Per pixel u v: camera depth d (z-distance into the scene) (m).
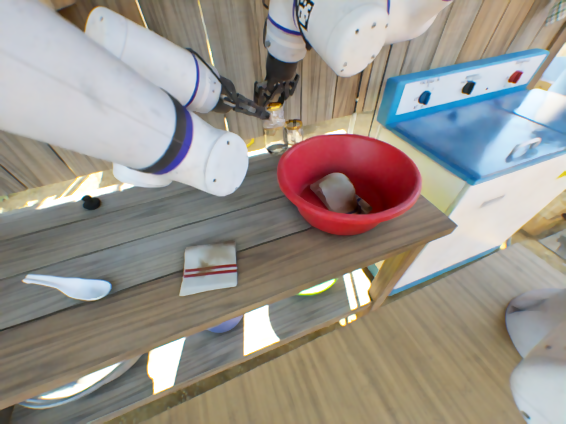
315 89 0.843
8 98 0.147
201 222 0.664
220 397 0.389
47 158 0.696
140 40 0.328
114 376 0.821
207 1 0.582
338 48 0.340
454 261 1.250
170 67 0.367
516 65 0.945
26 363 0.440
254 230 0.634
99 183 2.163
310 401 0.379
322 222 0.561
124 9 0.532
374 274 1.338
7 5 0.134
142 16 0.575
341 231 0.574
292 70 0.529
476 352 0.414
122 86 0.197
